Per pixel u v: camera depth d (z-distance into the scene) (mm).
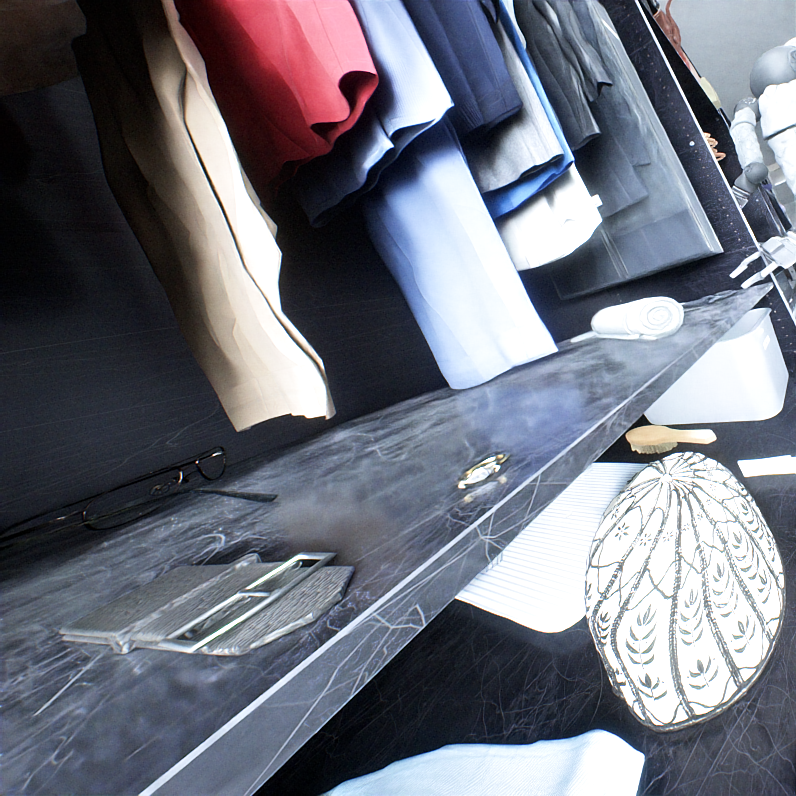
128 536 177
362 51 244
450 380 391
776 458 409
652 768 185
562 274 778
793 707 194
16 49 157
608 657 211
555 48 476
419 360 499
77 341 286
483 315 353
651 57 779
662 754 190
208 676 65
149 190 257
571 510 425
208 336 260
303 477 196
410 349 495
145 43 185
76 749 57
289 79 311
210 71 352
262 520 144
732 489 291
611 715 215
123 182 272
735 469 442
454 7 358
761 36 1692
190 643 70
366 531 107
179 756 51
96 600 112
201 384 330
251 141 349
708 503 270
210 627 77
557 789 181
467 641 298
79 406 276
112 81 250
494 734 222
